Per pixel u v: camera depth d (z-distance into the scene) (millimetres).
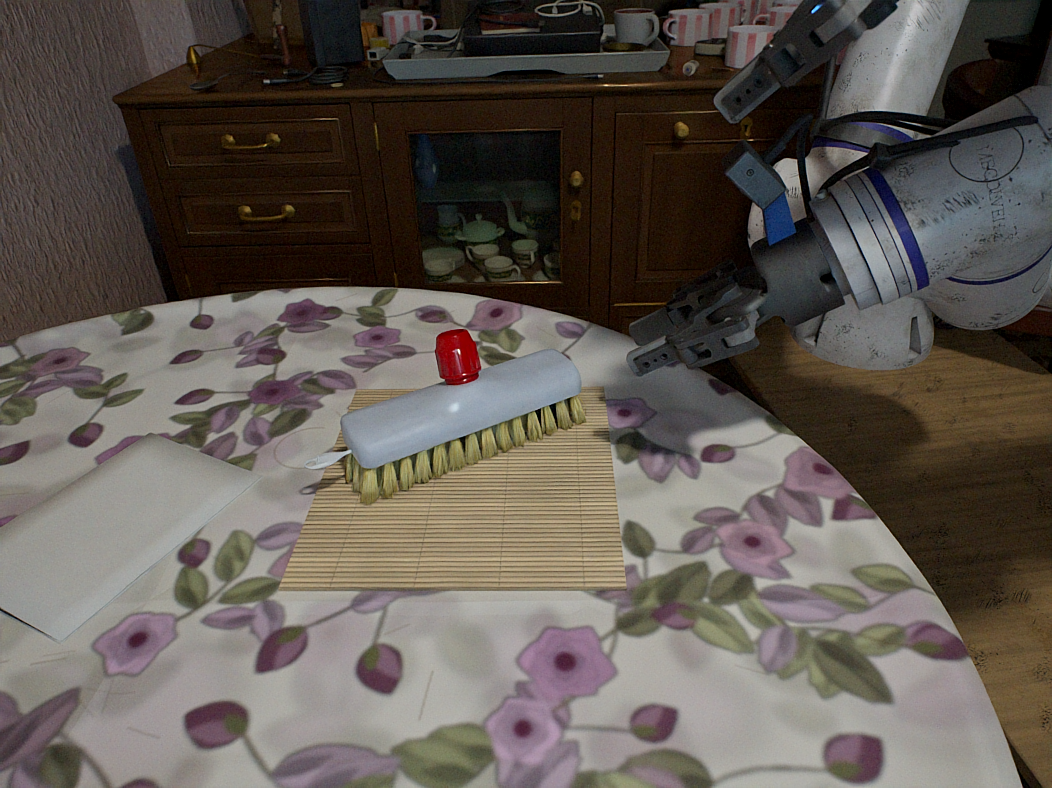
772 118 1367
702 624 551
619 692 506
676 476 691
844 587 574
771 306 580
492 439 708
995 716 478
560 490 674
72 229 1448
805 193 621
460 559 607
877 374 1061
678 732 481
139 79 1689
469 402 680
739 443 726
